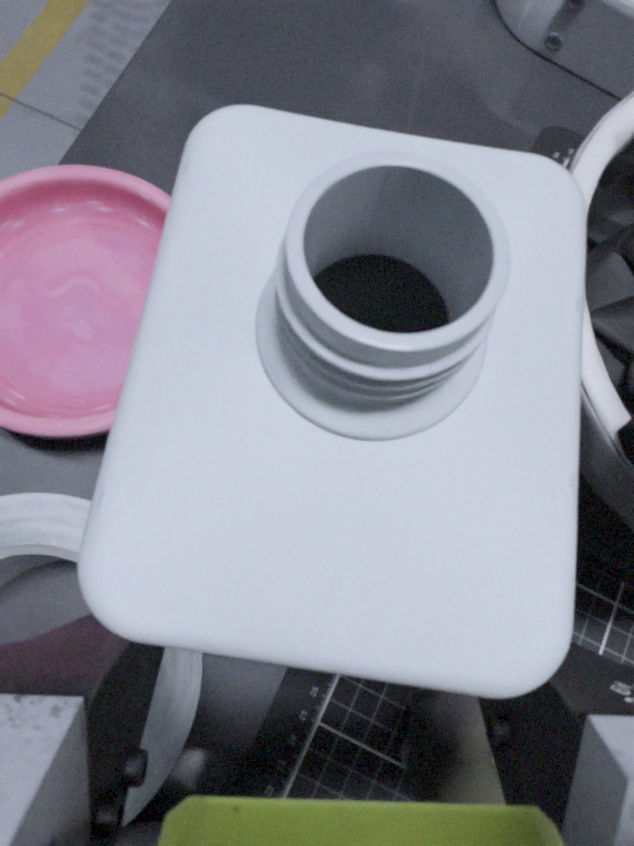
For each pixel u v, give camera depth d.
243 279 0.086
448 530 0.080
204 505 0.080
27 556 0.215
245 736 0.241
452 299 0.079
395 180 0.069
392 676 0.082
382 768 0.241
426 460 0.080
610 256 0.172
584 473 0.170
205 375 0.083
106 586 0.080
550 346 0.091
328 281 0.159
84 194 0.272
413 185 0.069
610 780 0.076
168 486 0.080
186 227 0.094
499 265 0.064
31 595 0.246
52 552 0.207
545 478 0.085
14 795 0.064
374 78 0.330
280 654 0.082
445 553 0.080
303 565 0.080
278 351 0.078
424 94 0.330
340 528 0.080
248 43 0.327
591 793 0.080
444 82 0.334
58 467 0.260
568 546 0.085
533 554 0.082
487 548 0.081
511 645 0.081
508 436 0.083
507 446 0.083
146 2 1.278
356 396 0.074
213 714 0.242
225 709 0.242
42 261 0.274
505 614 0.081
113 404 0.259
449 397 0.078
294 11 0.336
